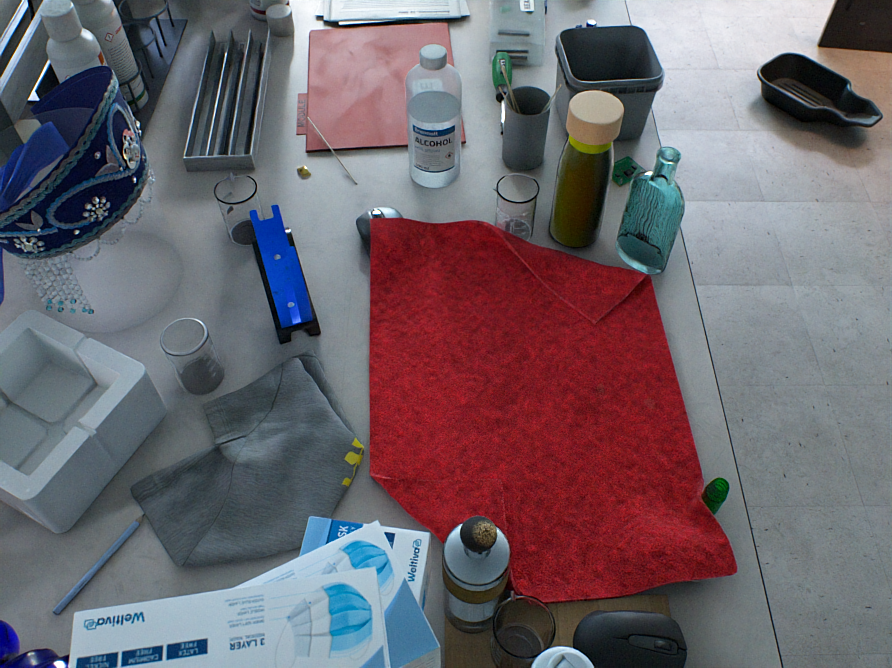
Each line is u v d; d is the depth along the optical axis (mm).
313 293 963
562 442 839
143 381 802
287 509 784
